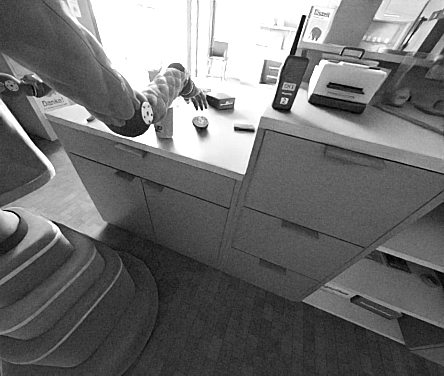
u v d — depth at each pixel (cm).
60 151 183.1
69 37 18.5
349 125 46.8
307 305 101.6
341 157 41.3
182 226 92.0
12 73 148.4
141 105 31.7
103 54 23.0
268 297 102.4
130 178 78.1
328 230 59.8
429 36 474.1
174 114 89.6
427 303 75.7
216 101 100.1
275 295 103.6
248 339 87.2
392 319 97.3
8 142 23.4
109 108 27.1
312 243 66.3
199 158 62.1
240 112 103.3
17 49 17.1
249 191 61.5
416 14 376.3
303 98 63.8
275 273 88.3
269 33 475.6
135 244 117.2
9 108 181.5
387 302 74.1
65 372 60.7
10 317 39.3
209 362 79.7
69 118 73.4
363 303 97.3
